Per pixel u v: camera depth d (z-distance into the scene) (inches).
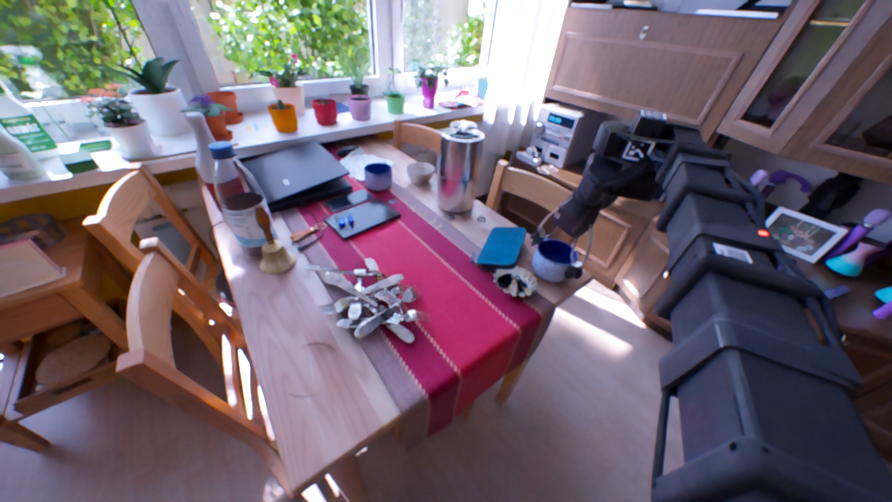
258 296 25.02
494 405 47.77
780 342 5.22
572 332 59.43
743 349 5.08
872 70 33.61
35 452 39.86
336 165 38.61
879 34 32.50
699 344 5.80
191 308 34.40
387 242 31.41
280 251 26.88
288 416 18.03
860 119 45.60
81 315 34.71
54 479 37.80
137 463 39.56
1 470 38.19
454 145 30.90
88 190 41.27
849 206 49.38
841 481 3.41
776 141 41.55
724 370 5.03
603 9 55.49
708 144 50.85
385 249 30.52
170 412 44.54
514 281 27.43
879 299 41.04
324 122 48.92
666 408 6.05
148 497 36.98
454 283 27.29
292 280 26.62
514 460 42.07
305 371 20.24
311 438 17.20
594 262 68.84
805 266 47.37
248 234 26.72
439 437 43.84
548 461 42.18
